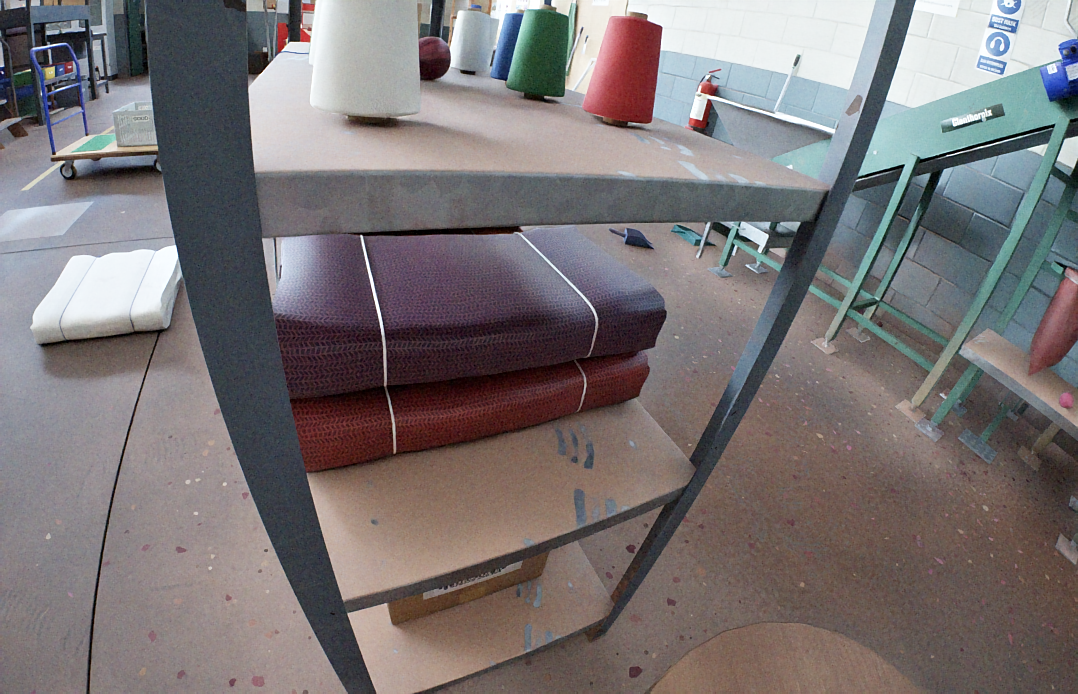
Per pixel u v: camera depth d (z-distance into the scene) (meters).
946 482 1.311
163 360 1.286
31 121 3.708
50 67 3.693
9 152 2.775
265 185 0.181
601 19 4.542
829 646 0.319
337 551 0.415
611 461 0.580
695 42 3.497
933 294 2.147
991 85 1.259
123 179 2.529
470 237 0.722
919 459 1.409
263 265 0.195
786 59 2.795
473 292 0.551
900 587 0.956
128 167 2.731
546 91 0.523
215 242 0.180
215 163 0.165
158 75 0.139
